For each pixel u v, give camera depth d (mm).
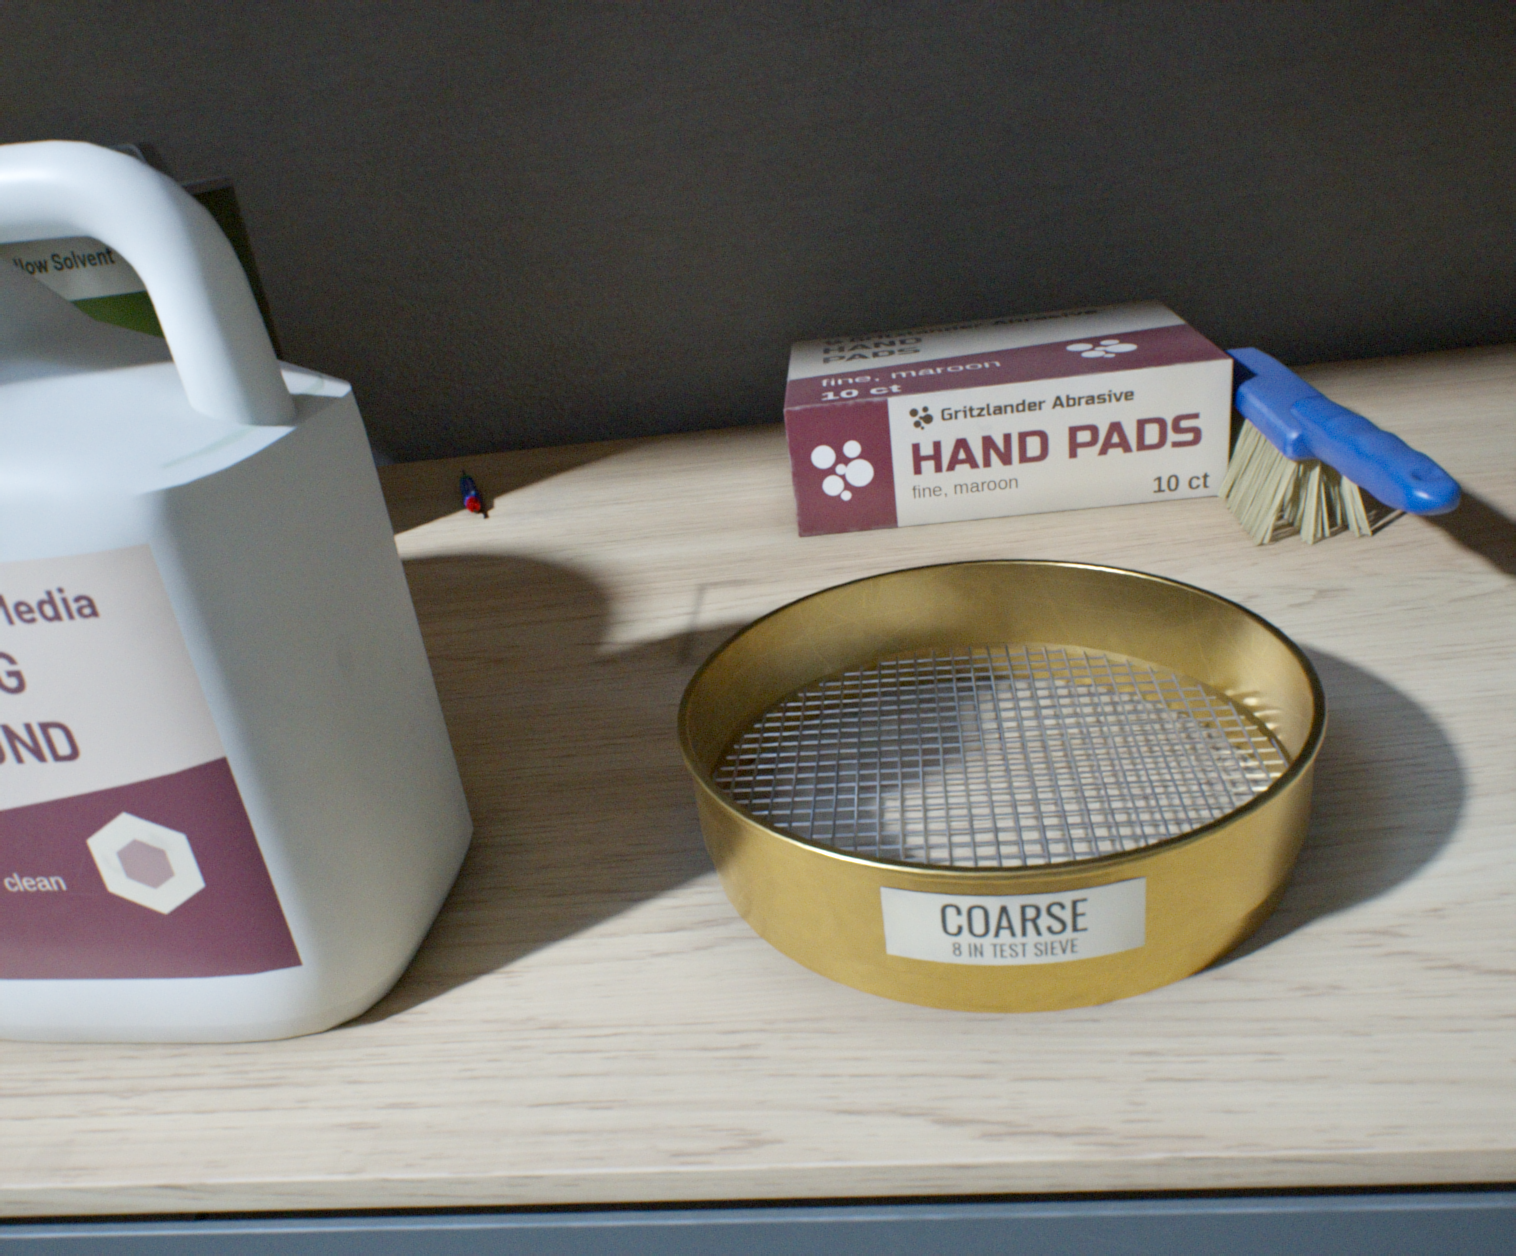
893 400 644
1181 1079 308
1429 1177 284
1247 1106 297
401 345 943
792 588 620
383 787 365
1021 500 664
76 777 322
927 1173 297
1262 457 616
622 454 880
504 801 472
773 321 912
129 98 879
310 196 899
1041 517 662
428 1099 336
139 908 340
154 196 303
